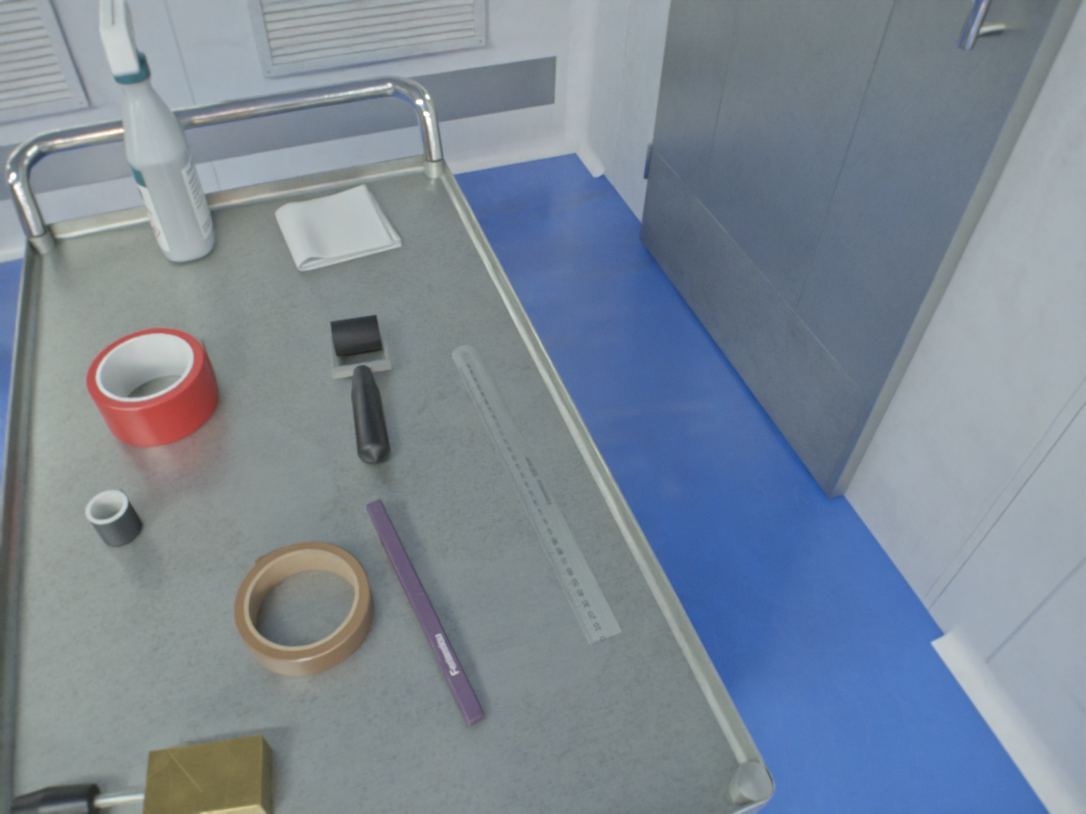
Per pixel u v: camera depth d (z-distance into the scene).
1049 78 1.020
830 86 1.362
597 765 0.536
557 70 2.388
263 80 2.106
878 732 1.371
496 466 0.701
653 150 2.046
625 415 1.840
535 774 0.531
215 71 2.045
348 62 2.127
